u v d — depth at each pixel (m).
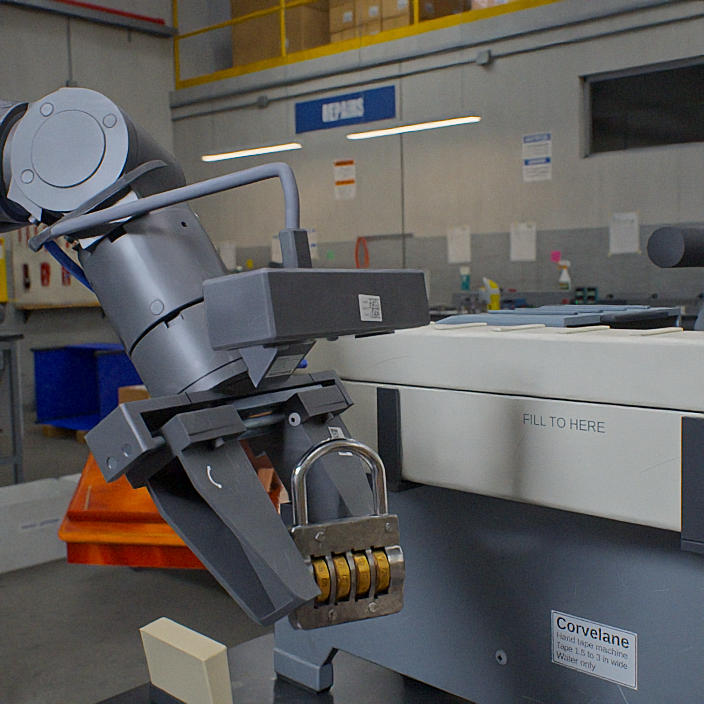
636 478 0.495
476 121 7.605
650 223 6.720
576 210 7.088
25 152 0.430
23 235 8.840
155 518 1.810
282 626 0.816
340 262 8.670
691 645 0.544
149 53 9.843
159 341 0.408
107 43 9.466
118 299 0.417
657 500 0.487
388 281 0.411
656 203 6.681
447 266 7.894
